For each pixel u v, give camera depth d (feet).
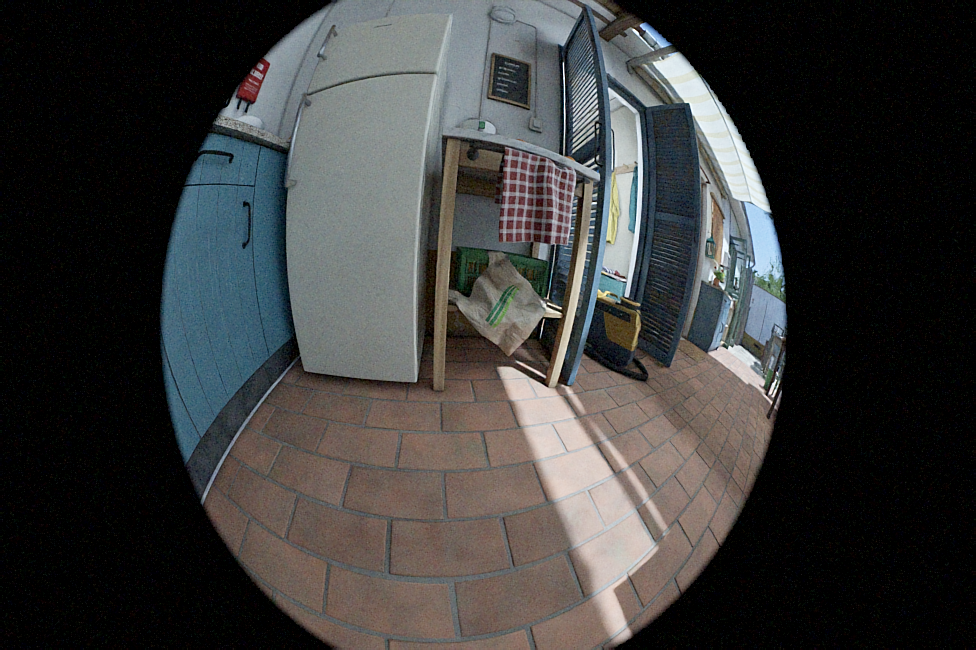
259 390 1.599
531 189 1.794
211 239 0.614
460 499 1.426
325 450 1.508
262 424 1.374
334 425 1.810
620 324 3.583
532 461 1.828
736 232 4.980
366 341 2.248
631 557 0.720
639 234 4.427
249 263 1.266
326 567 0.602
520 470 1.721
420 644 0.324
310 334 2.087
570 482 1.563
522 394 2.793
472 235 3.629
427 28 0.983
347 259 1.906
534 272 2.754
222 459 0.656
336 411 1.996
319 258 1.830
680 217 2.930
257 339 1.497
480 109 2.754
